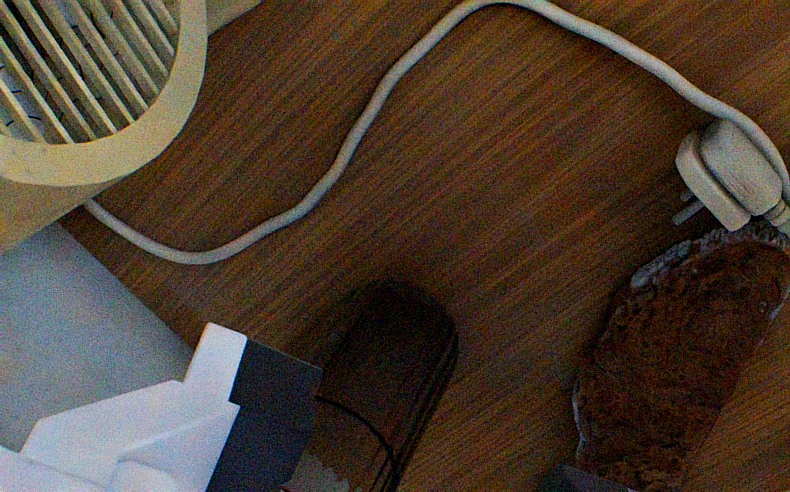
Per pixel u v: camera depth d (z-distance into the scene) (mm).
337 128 465
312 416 115
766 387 513
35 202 313
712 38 416
